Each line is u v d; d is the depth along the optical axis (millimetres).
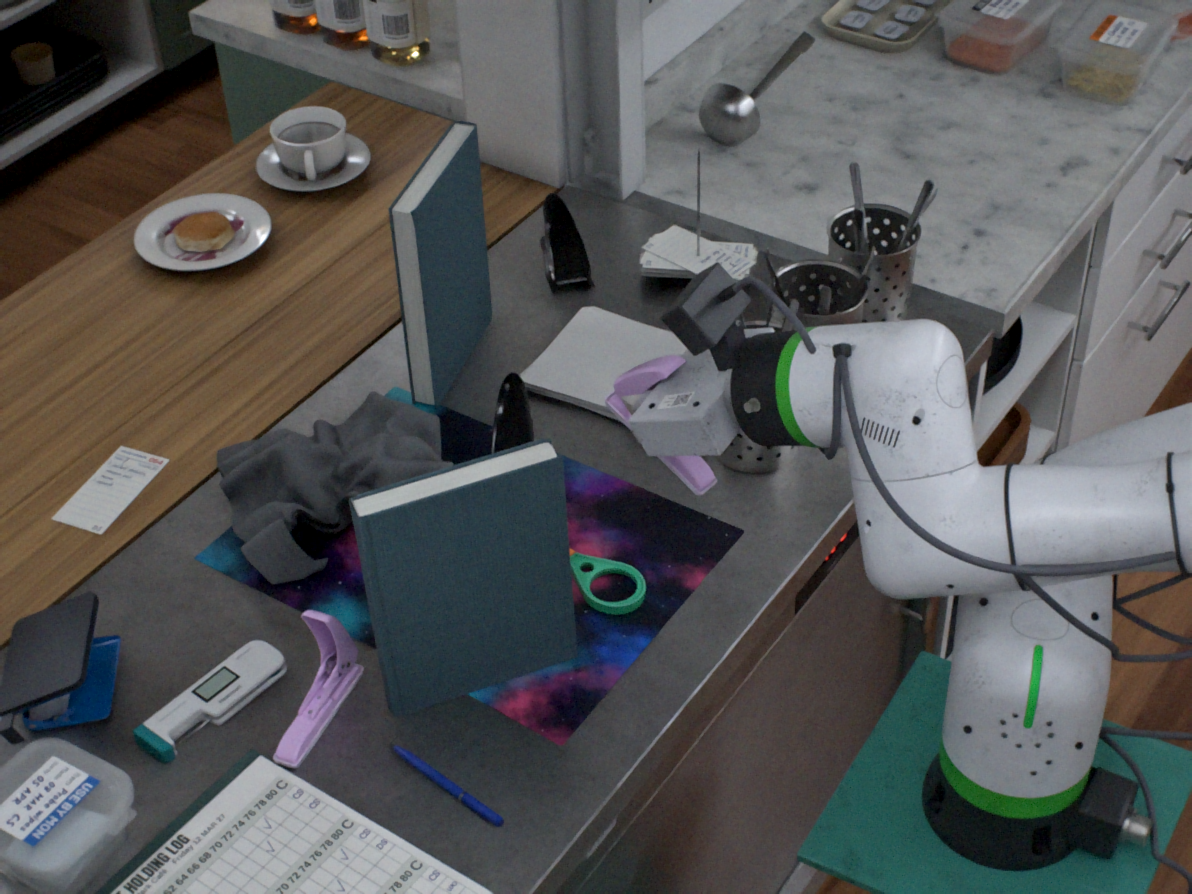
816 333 1520
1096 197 2320
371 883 1553
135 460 1980
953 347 1459
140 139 4208
